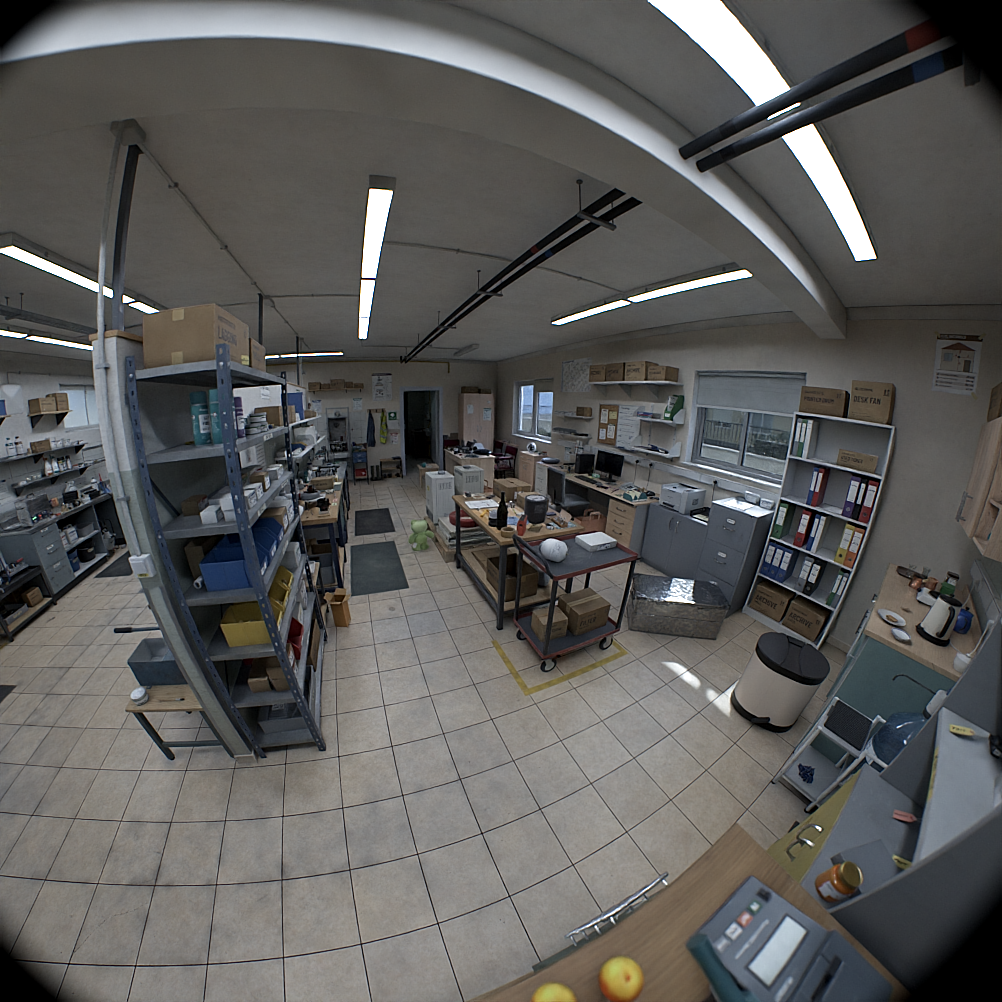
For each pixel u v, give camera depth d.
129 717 1.157
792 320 1.961
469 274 2.294
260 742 1.216
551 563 1.943
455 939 0.596
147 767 0.938
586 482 4.251
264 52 0.270
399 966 0.488
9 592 1.268
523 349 5.835
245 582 1.064
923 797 0.298
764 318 2.187
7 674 0.944
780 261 0.991
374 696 1.776
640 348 3.745
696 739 1.385
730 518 2.370
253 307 2.532
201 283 1.735
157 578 0.852
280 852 0.806
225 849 0.739
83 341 1.947
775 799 0.918
